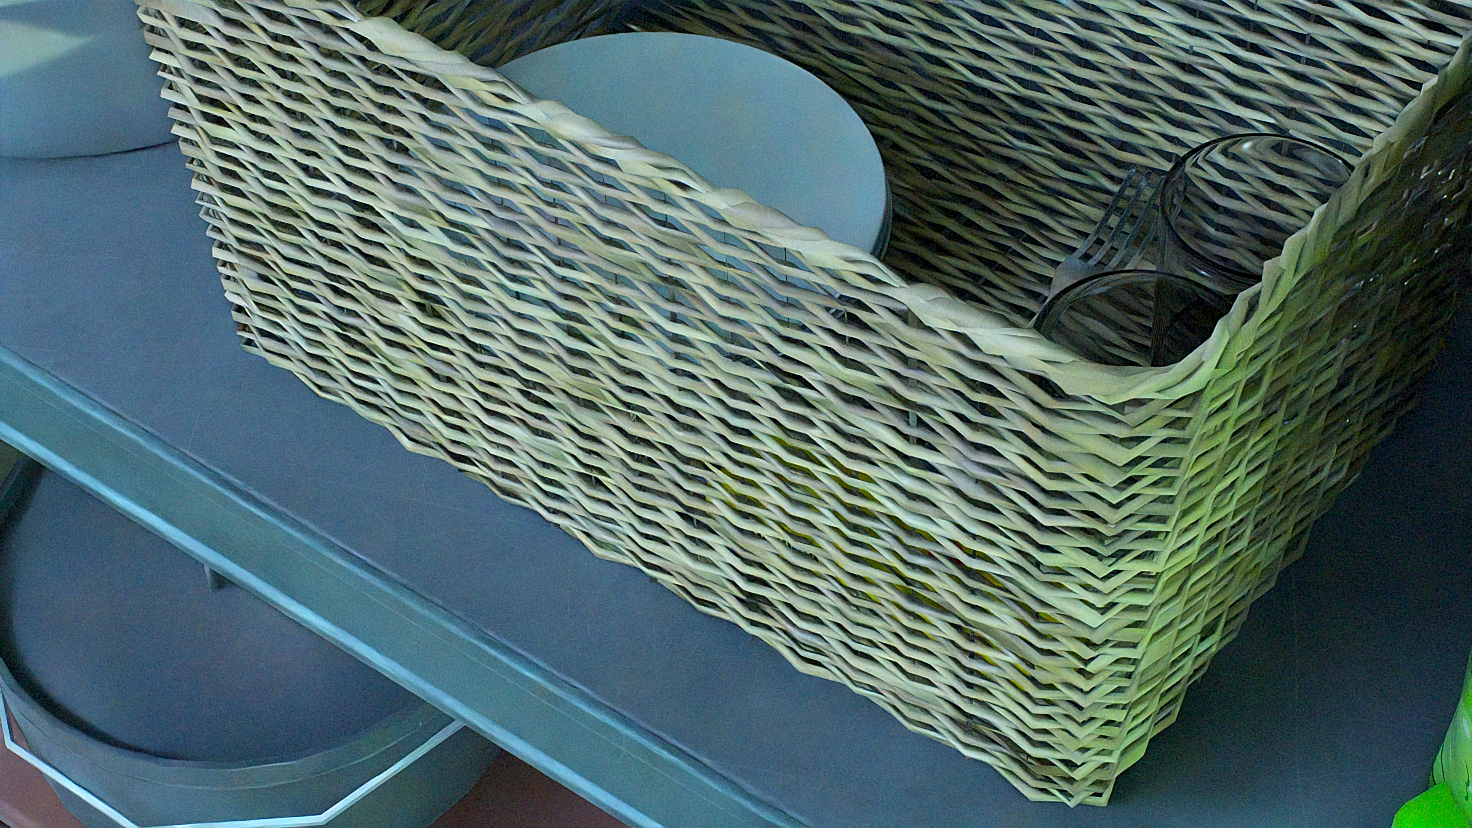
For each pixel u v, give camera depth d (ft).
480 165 3.011
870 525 3.018
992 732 3.175
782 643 3.332
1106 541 2.812
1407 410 3.576
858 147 3.792
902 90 4.060
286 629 5.058
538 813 5.382
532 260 3.091
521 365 3.286
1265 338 2.746
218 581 5.103
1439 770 3.145
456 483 3.567
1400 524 3.491
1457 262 3.378
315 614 3.655
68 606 5.111
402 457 3.599
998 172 3.916
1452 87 2.874
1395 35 3.439
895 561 3.035
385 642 3.579
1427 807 3.089
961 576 2.970
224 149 3.353
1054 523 2.793
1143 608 2.930
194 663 5.013
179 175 3.967
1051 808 3.216
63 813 5.404
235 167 3.374
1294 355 2.874
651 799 3.394
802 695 3.331
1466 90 2.922
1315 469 3.278
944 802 3.224
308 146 3.219
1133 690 3.024
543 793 5.413
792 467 3.067
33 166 3.986
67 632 5.071
